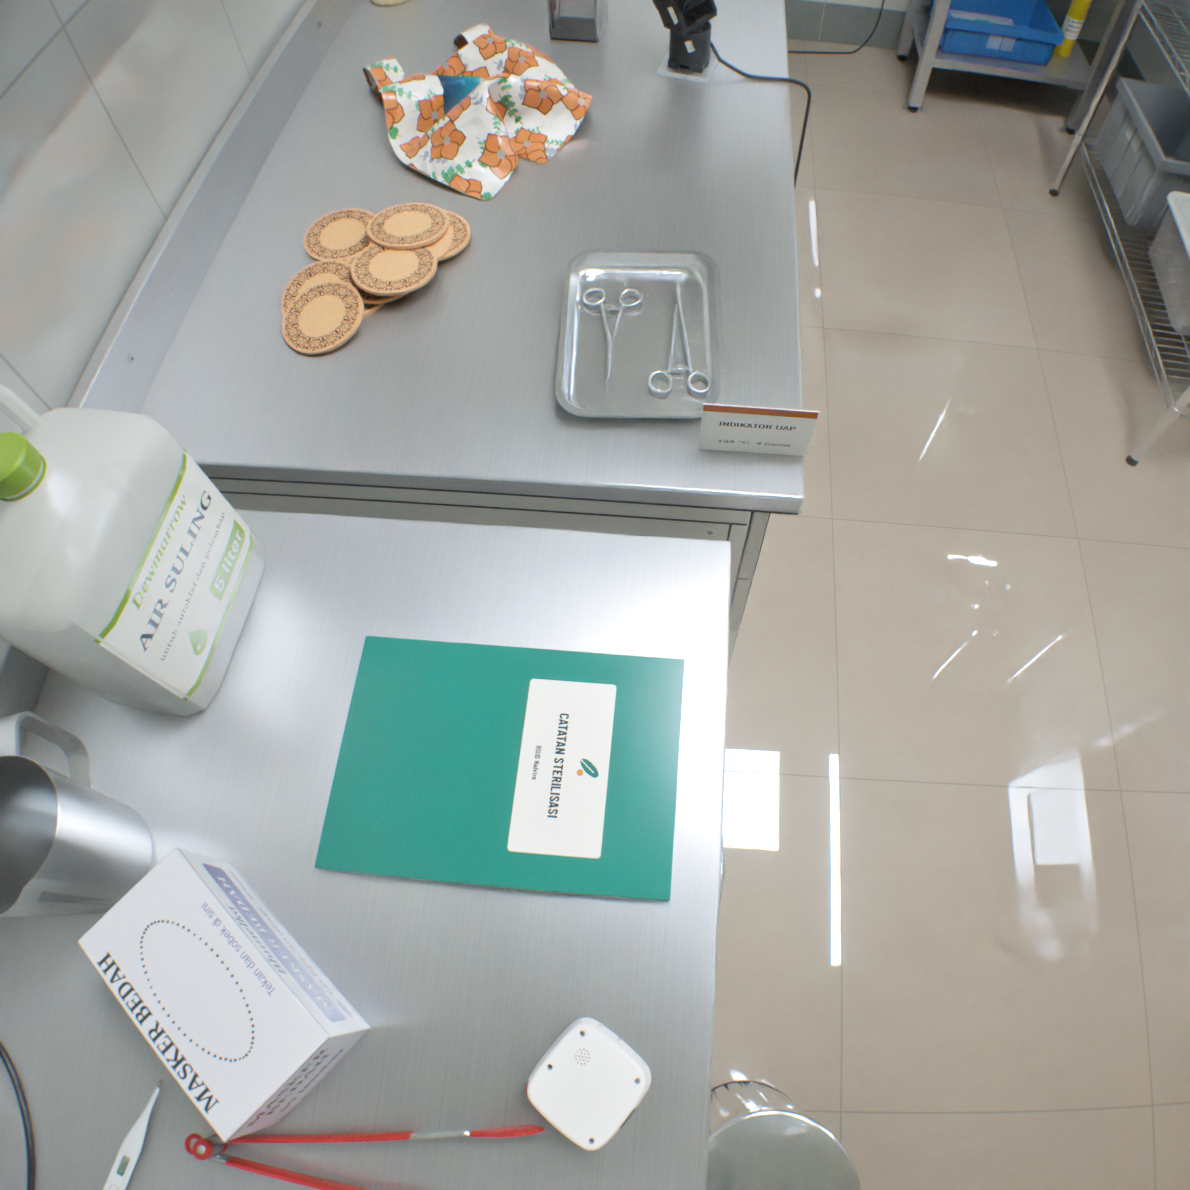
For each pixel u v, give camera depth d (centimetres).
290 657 72.1
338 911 62.5
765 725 159.2
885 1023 135.1
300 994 52.4
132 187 79.0
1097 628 170.0
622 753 67.8
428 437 80.9
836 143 243.6
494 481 79.2
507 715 69.0
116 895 59.9
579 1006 60.0
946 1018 135.5
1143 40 238.9
